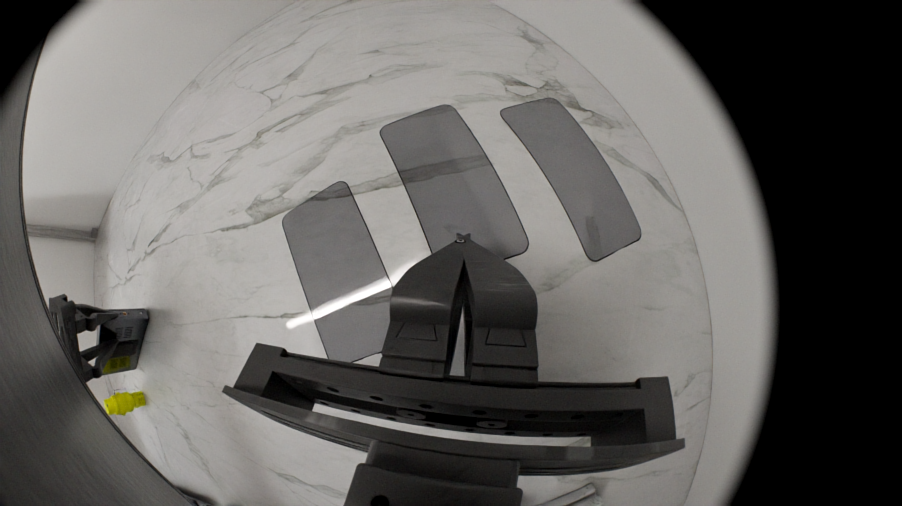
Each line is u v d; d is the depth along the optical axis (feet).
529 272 0.461
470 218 0.502
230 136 0.791
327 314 0.633
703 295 0.219
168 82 0.931
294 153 0.669
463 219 0.508
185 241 0.880
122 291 1.238
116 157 1.225
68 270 1.443
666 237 0.287
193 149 0.900
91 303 1.700
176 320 0.911
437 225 0.530
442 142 0.512
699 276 0.226
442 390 0.200
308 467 0.679
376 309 0.587
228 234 0.770
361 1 0.559
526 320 0.198
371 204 0.586
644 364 0.335
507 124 0.446
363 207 0.594
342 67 0.604
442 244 0.528
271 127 0.707
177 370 0.928
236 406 0.779
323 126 0.631
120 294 1.260
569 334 0.428
